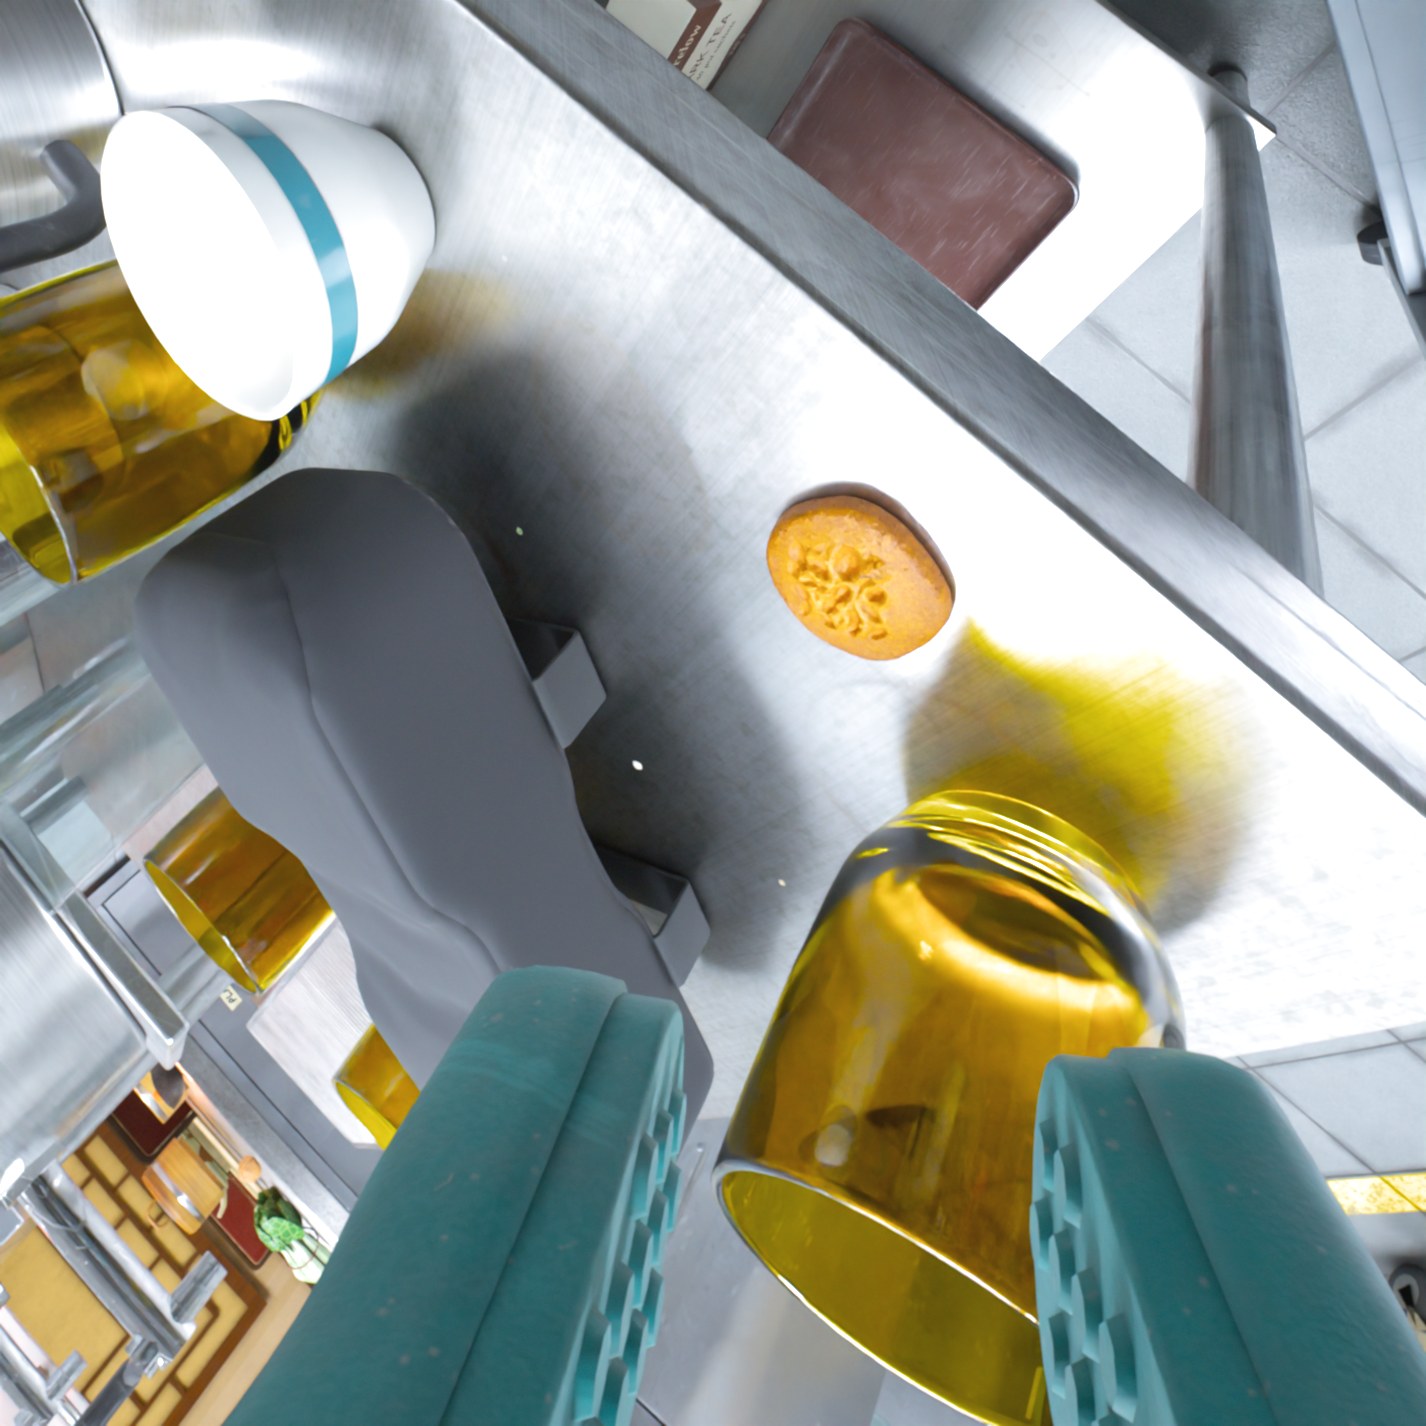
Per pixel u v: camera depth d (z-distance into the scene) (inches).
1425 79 23.46
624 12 28.29
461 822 8.02
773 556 7.30
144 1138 90.21
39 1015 14.83
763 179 7.22
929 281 7.33
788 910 9.80
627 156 6.77
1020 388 6.80
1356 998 6.26
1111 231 28.81
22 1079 14.43
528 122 7.16
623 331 7.51
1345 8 24.21
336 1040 23.88
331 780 7.17
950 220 31.17
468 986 8.36
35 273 14.45
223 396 7.46
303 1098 54.48
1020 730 6.95
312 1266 54.33
